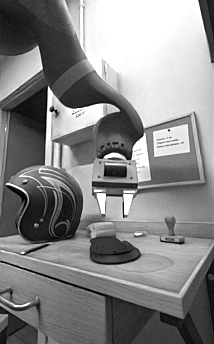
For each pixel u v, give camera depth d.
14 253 0.443
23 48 0.485
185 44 0.689
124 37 0.884
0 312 1.453
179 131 0.634
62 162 1.014
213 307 0.486
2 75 1.781
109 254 0.379
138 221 0.668
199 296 0.534
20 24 0.426
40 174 0.599
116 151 0.462
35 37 0.436
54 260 0.373
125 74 0.843
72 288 0.316
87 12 1.101
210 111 0.598
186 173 0.598
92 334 0.278
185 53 0.683
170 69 0.710
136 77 0.802
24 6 0.395
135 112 0.511
